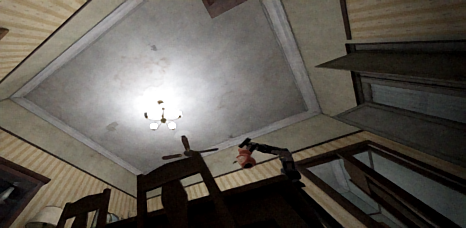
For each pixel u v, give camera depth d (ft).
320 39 7.237
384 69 4.815
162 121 8.177
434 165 6.506
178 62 9.617
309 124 11.020
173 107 11.518
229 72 9.976
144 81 10.342
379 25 5.167
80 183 10.388
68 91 10.780
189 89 10.672
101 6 6.532
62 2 4.698
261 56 9.400
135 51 9.250
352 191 16.776
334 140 9.318
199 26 8.494
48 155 9.994
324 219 3.209
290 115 11.913
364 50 6.126
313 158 9.106
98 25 8.130
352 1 5.293
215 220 2.008
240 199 2.044
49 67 9.458
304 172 8.781
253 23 8.407
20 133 9.574
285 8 7.567
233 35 8.745
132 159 14.938
